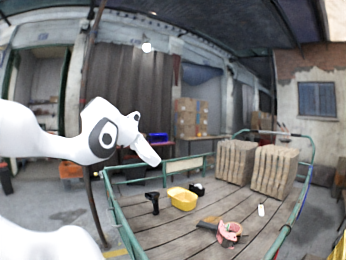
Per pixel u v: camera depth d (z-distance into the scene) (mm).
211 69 3604
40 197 1307
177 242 528
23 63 1817
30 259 53
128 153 2613
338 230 603
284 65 2376
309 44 1731
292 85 2312
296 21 1376
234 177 1126
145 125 2822
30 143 171
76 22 1741
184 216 743
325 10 660
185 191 924
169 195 852
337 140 1546
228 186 1120
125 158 2237
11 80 1261
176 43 3032
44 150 247
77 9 1497
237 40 2512
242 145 1160
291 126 2432
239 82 5059
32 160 2610
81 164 362
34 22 1098
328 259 177
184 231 606
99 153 310
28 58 2018
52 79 3155
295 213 346
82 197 1681
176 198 875
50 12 1183
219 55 3837
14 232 60
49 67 2994
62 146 309
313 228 889
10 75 1171
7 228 52
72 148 335
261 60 3078
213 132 4387
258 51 2916
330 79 1539
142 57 2527
